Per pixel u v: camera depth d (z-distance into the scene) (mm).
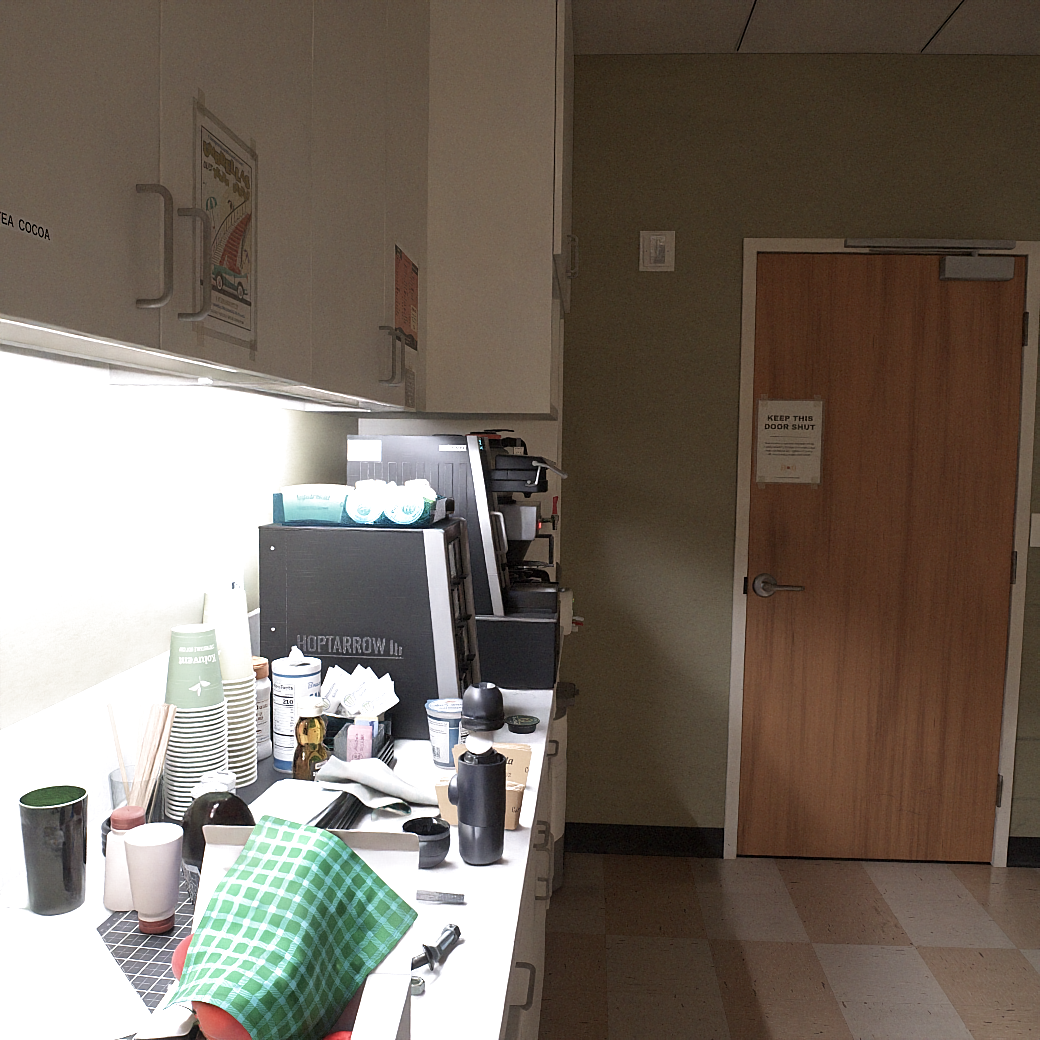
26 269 665
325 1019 761
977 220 3126
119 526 1424
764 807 3335
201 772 1323
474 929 1046
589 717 3358
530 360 2294
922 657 3252
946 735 3266
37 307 681
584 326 3254
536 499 2867
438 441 2106
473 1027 864
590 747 3366
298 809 1258
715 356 3228
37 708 1212
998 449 3178
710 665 3311
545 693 2082
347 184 1537
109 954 966
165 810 1348
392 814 1366
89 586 1339
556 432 2846
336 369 1500
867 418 3204
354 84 1563
